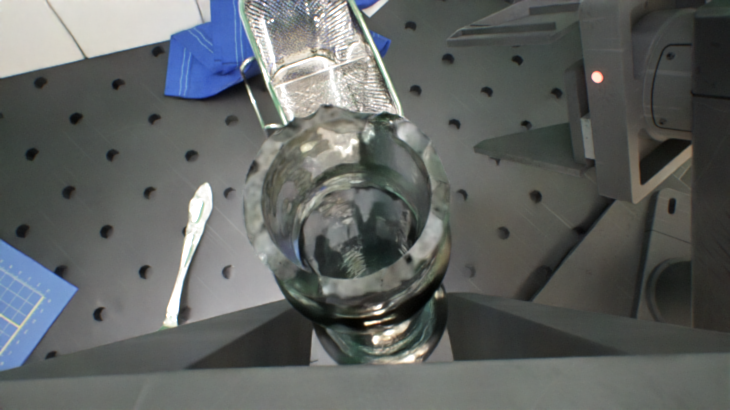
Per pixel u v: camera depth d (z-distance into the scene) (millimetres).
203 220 422
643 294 395
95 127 439
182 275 403
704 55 114
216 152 440
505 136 303
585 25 198
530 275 431
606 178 234
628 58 196
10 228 414
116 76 452
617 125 212
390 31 480
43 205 420
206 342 55
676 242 407
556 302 400
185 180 433
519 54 482
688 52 191
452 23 486
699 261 147
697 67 117
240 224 426
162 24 448
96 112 443
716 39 110
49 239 414
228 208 429
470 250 433
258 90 457
